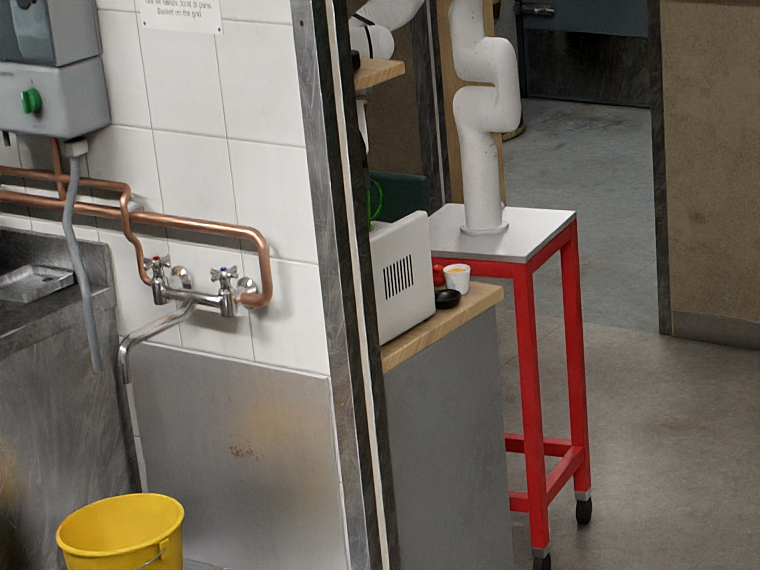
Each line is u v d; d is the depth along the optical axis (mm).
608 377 5573
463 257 4097
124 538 3443
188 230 3372
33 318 3349
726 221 5645
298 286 3283
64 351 3428
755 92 5446
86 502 3533
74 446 3484
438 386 3767
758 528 4583
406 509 3713
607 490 4822
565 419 5279
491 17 6423
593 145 8204
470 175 4166
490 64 4038
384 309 3606
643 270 6524
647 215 7157
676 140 5636
